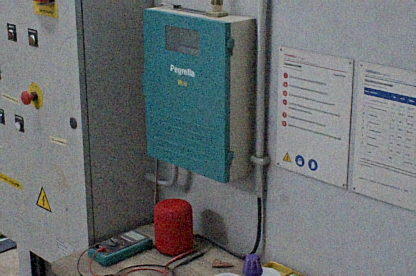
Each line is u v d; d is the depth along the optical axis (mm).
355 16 1669
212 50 1855
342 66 1719
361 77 1689
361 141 1727
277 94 1881
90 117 2065
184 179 2209
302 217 1912
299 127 1850
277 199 1960
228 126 1893
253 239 2057
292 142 1877
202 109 1927
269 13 1843
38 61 2137
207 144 1942
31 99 2173
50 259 2335
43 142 2213
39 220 2331
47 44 2085
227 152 1910
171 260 2043
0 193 2476
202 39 1871
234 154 1932
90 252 2055
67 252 2251
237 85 1883
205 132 1938
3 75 2294
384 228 1739
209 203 2154
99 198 2150
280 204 1957
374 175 1722
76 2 1956
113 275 1971
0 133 2387
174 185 2248
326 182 1831
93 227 2163
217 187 2115
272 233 2000
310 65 1784
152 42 2008
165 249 2064
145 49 2035
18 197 2394
